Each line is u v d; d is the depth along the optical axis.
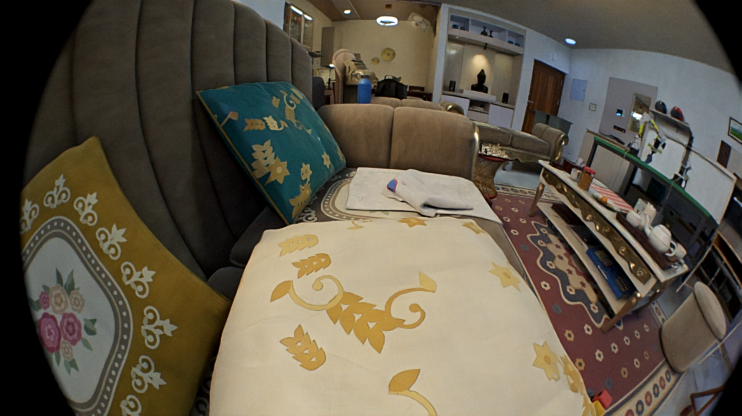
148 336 0.088
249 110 0.341
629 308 0.494
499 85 3.852
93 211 0.062
